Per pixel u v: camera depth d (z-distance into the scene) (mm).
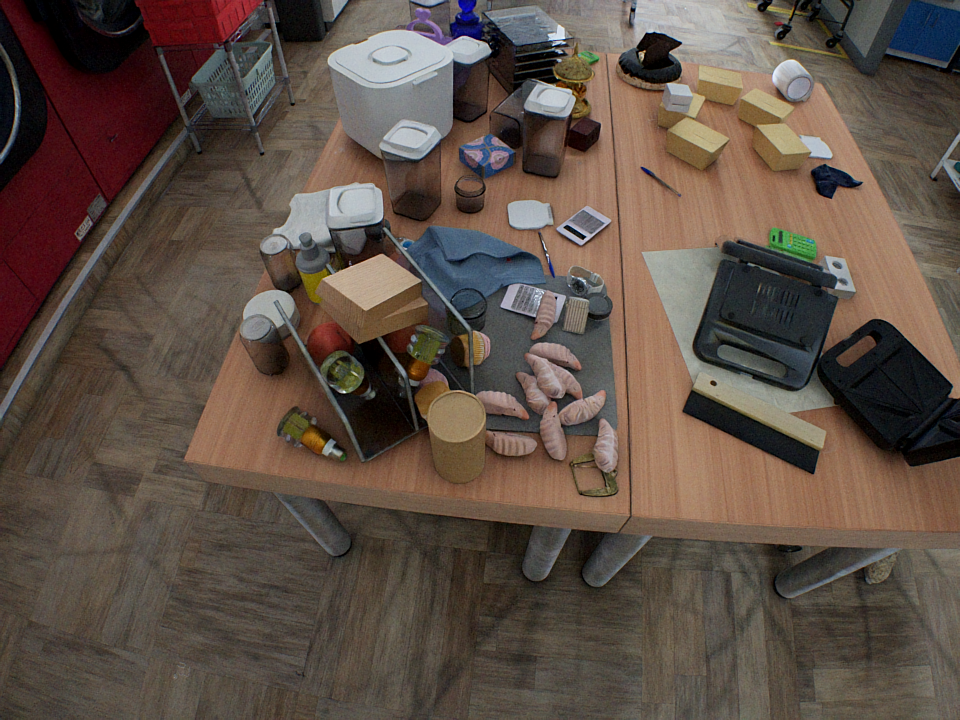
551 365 920
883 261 1178
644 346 1029
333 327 933
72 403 1817
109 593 1454
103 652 1357
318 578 1513
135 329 2010
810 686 1337
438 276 1106
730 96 1510
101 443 1732
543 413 914
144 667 1345
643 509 850
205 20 2035
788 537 872
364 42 1250
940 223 2452
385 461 893
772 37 3561
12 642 1342
